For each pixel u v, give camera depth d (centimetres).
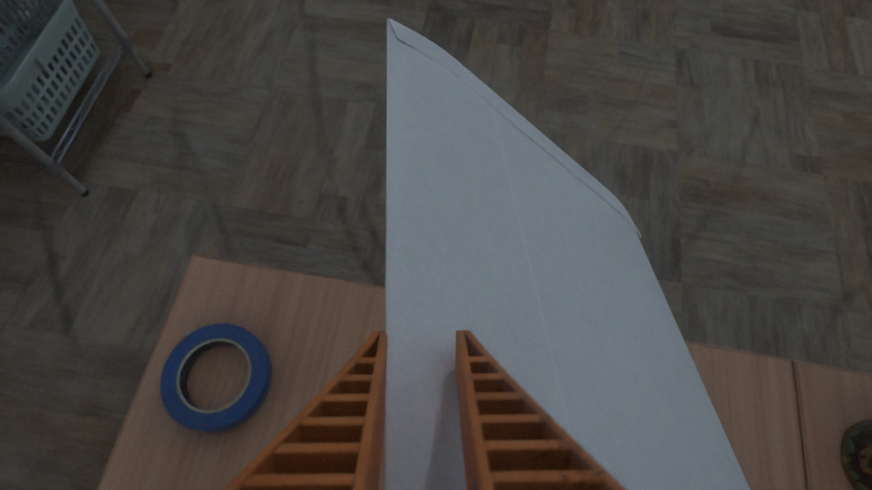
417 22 191.3
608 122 173.3
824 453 58.0
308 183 161.4
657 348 26.7
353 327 63.2
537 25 191.7
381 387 12.0
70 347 138.6
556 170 31.2
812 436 58.8
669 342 28.5
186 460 56.6
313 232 154.3
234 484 8.6
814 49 188.9
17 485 124.5
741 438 58.5
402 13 193.1
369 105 174.7
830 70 184.7
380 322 63.5
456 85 26.9
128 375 135.8
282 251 151.5
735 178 164.8
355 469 9.6
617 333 24.0
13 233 152.5
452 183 20.6
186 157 164.7
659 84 180.7
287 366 61.1
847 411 60.0
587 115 174.4
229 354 61.6
